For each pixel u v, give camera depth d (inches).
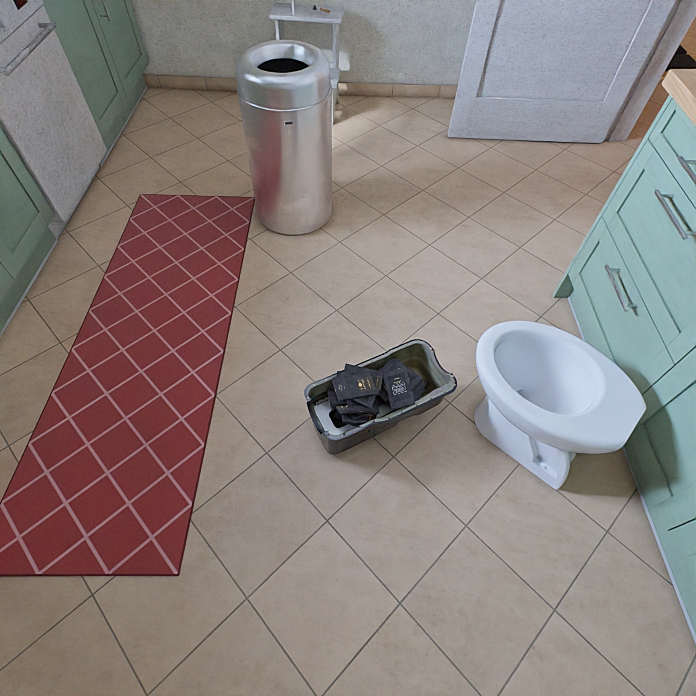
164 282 79.27
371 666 47.78
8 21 67.96
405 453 61.62
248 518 56.25
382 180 98.56
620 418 49.00
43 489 57.82
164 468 59.62
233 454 61.11
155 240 85.59
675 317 50.61
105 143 100.89
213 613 50.31
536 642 49.33
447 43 110.99
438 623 50.13
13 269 70.80
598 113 102.52
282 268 82.15
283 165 75.42
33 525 55.28
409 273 81.97
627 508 57.92
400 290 79.46
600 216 65.43
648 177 56.01
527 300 78.57
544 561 54.04
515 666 48.06
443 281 80.93
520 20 89.93
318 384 58.57
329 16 100.21
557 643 49.33
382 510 57.10
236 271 81.20
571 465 61.10
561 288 77.17
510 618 50.56
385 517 56.61
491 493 58.64
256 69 66.56
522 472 60.38
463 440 62.91
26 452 60.65
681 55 106.79
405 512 57.01
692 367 47.57
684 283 49.49
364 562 53.55
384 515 56.75
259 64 71.53
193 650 48.34
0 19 65.52
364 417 57.81
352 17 107.24
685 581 51.27
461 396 67.04
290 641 48.91
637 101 101.94
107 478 58.74
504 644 49.15
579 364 55.50
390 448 62.00
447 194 96.00
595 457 61.84
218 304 76.52
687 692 47.25
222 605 50.76
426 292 79.29
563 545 55.14
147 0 105.99
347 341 72.66
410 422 64.38
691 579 47.12
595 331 65.60
